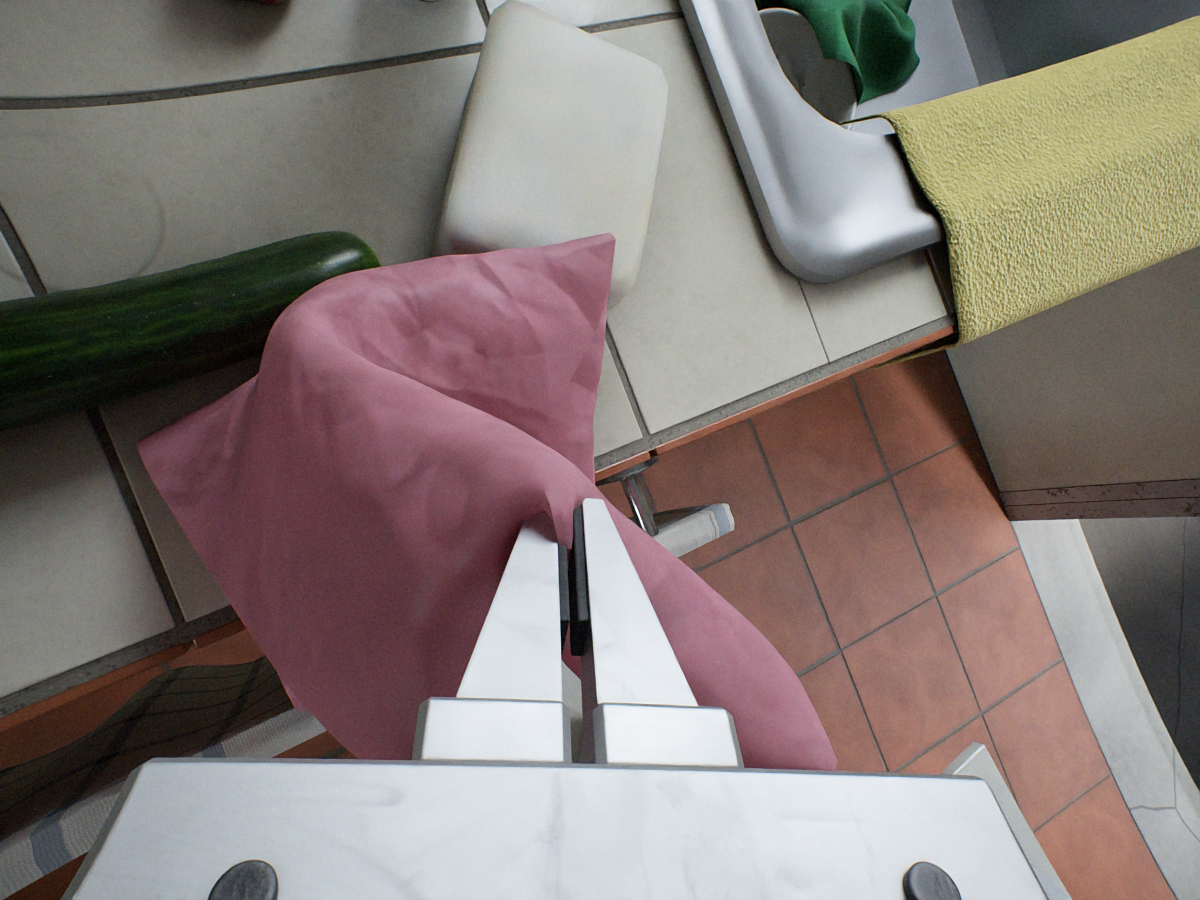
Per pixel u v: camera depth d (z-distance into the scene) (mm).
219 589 287
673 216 375
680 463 1366
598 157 309
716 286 379
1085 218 462
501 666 122
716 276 380
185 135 301
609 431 350
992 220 428
